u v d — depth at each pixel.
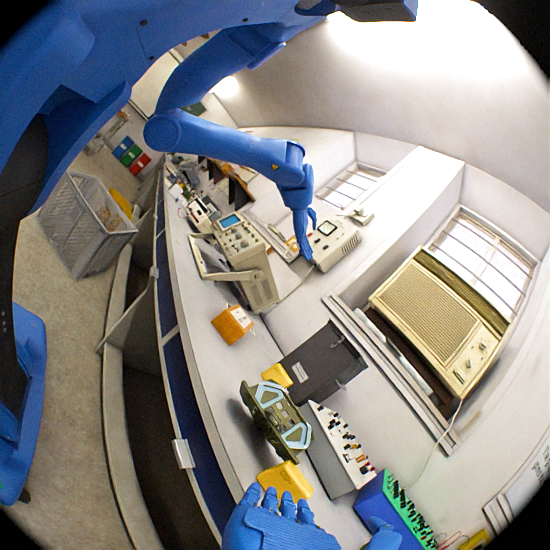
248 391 0.320
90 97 0.108
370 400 0.659
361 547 0.156
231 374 0.453
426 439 0.457
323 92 1.518
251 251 0.786
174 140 0.367
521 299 0.596
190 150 0.398
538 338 0.304
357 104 1.339
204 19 0.088
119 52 0.075
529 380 0.270
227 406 0.349
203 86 0.294
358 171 1.919
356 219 1.114
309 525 0.090
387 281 0.938
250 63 0.267
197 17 0.080
